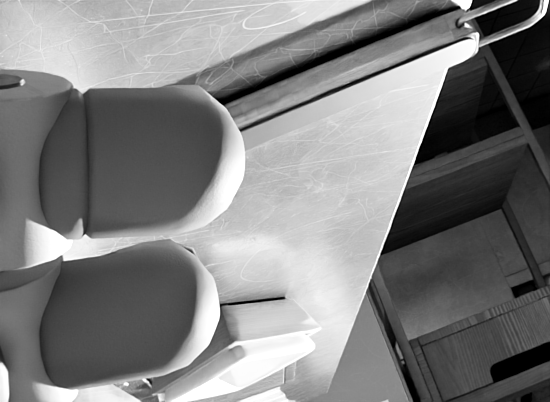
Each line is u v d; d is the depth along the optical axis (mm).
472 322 1766
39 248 115
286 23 310
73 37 271
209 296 142
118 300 133
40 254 115
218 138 119
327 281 694
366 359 1533
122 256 138
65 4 254
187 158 116
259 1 290
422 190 1931
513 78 2767
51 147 111
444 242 2638
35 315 129
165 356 137
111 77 302
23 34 260
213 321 143
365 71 338
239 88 343
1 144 107
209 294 142
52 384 135
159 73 311
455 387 1727
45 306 130
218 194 121
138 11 271
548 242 2725
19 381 130
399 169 502
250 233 515
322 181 475
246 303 669
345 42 338
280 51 327
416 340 1772
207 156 118
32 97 108
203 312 140
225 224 485
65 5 255
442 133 2271
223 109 124
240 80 337
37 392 132
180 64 310
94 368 134
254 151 406
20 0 245
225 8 287
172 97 119
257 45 317
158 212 118
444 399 1722
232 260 553
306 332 672
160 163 115
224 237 505
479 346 1747
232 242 519
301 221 528
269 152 413
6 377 125
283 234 539
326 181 478
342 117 404
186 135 116
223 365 631
